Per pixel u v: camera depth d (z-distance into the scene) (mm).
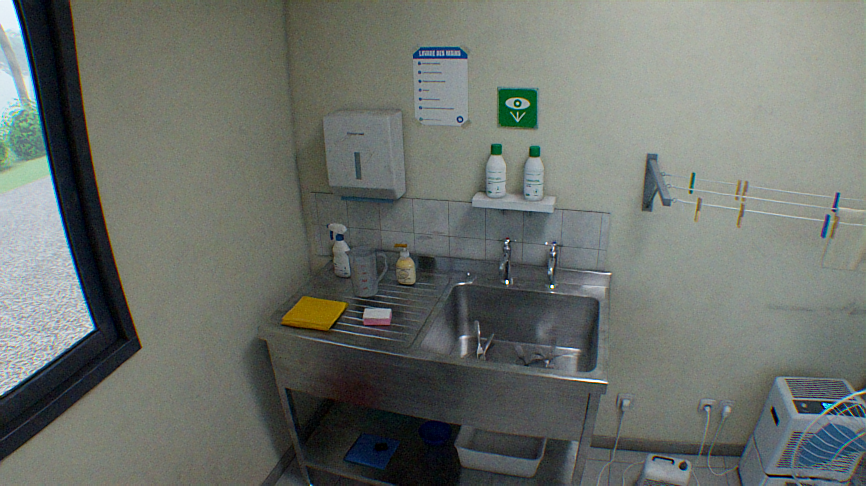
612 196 1832
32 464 983
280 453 2201
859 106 1379
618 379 2119
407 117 1962
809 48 1372
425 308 1881
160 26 1313
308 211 2273
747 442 2031
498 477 1941
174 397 1532
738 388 1947
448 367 1568
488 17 1718
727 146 1616
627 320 2001
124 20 1172
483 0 1698
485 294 2027
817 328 1724
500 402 1569
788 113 1485
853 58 1332
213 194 1683
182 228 1547
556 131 1807
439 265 2142
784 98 1471
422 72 1872
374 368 1672
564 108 1765
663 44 1560
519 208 1849
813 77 1403
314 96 2045
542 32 1682
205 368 1693
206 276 1682
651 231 1832
